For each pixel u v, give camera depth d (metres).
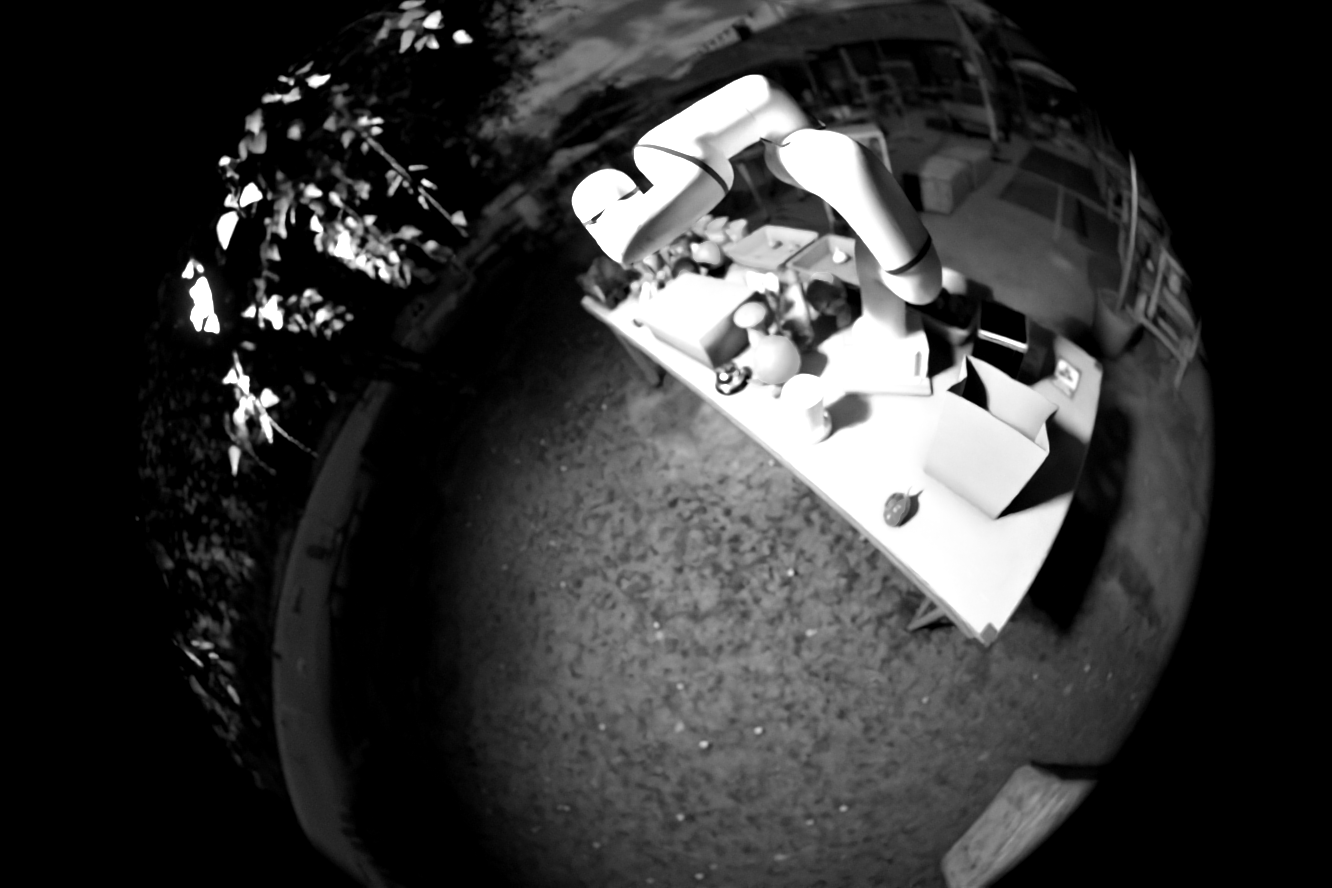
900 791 0.467
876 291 0.430
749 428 0.657
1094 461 0.580
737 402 0.708
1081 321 0.771
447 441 3.337
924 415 0.490
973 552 0.343
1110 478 0.496
